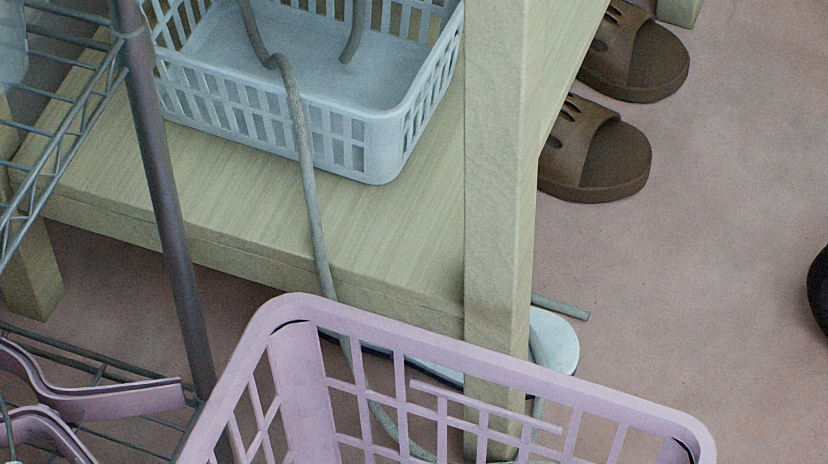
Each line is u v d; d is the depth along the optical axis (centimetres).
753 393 157.8
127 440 156.2
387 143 136.4
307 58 149.2
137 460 155.2
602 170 167.8
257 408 133.5
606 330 161.4
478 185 121.3
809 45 179.2
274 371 134.8
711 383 158.4
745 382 158.4
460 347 129.4
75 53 165.8
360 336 131.9
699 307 162.6
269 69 148.6
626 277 164.4
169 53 135.6
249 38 145.7
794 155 171.7
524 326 138.5
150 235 144.9
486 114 114.6
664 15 179.8
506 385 129.9
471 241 127.1
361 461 154.8
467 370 130.3
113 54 104.7
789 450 154.8
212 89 147.6
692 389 158.1
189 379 159.4
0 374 160.0
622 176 167.1
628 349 160.3
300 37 150.4
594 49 172.9
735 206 168.5
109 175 143.6
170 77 147.9
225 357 160.5
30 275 156.2
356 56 149.2
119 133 145.9
